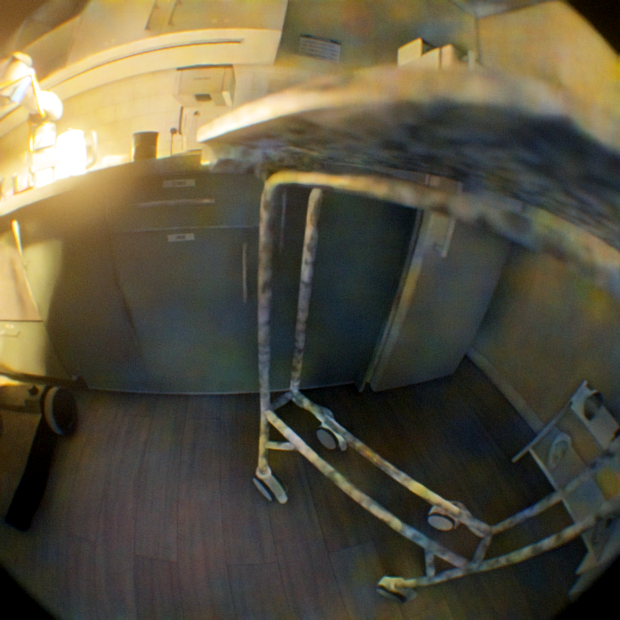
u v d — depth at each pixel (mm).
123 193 448
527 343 908
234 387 954
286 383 1005
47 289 482
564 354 672
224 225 566
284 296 711
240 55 604
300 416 910
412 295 761
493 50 560
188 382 889
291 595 310
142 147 405
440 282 762
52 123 296
